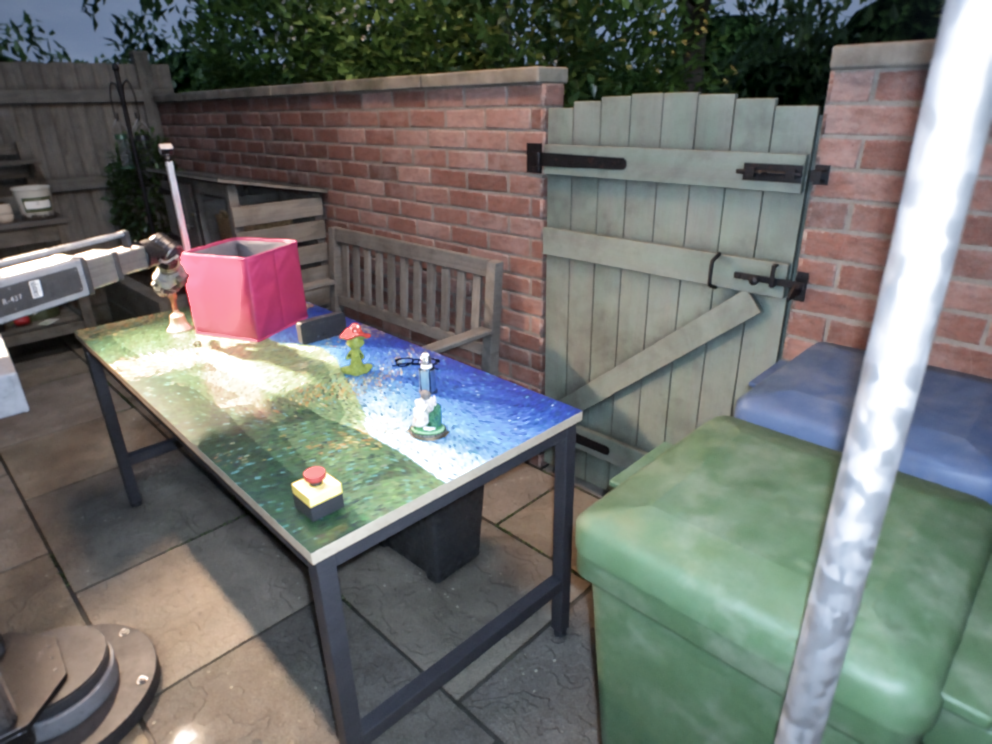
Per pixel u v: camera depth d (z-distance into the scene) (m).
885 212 1.478
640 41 3.492
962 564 0.795
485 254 2.492
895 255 0.454
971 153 0.408
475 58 2.806
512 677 1.680
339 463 1.326
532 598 1.651
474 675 1.687
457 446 1.384
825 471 0.984
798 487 0.944
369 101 2.725
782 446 1.057
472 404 1.578
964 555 0.811
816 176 1.521
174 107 4.221
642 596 0.855
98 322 4.507
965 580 0.771
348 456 1.352
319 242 3.245
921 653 0.668
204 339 2.060
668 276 1.914
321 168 3.150
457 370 1.782
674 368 2.025
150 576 2.067
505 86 2.174
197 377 1.767
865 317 1.578
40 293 1.396
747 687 0.792
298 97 3.110
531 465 2.680
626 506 0.916
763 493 0.932
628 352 2.136
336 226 3.142
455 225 2.570
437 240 2.679
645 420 2.171
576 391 2.330
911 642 0.679
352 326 1.708
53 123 4.014
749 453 1.038
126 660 1.692
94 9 6.076
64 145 4.094
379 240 2.854
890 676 0.648
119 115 4.274
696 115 1.733
